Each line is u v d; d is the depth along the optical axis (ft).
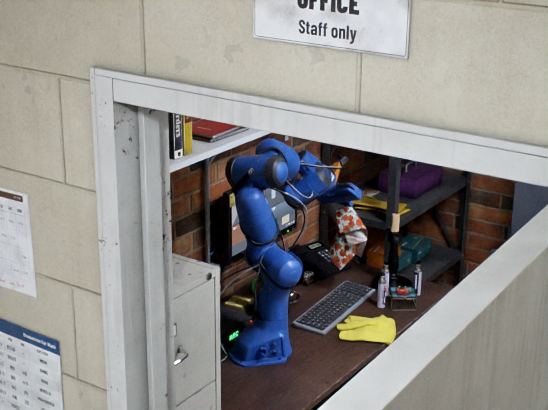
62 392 6.750
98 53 5.696
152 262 6.201
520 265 3.600
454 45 4.461
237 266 13.236
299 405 10.624
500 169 4.460
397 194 13.949
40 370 6.813
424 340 3.063
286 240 14.130
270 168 10.722
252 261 11.326
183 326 8.936
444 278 16.940
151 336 6.348
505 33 4.313
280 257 11.074
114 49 5.618
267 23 4.977
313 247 14.091
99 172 5.905
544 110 4.311
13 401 7.090
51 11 5.813
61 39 5.831
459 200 16.367
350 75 4.805
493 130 4.469
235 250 12.606
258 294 11.395
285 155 11.167
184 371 9.091
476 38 4.393
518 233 3.887
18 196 6.437
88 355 6.494
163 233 6.308
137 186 6.009
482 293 3.379
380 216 14.368
